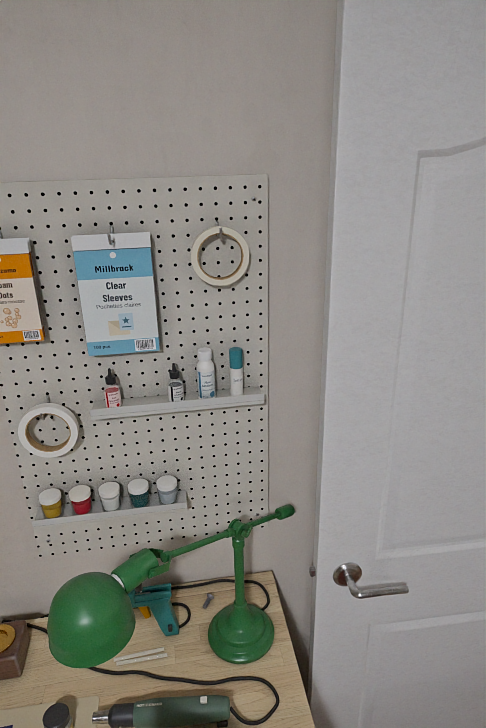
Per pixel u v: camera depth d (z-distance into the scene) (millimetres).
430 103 772
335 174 797
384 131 779
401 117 775
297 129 901
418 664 1281
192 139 880
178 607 1176
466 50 750
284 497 1209
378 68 744
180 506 1068
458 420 1008
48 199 857
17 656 1016
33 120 831
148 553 811
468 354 953
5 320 882
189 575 1254
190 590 1219
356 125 771
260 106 877
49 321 936
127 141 865
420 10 723
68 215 872
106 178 882
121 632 729
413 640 1244
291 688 1002
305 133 906
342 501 1046
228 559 1255
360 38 727
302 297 1024
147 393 1023
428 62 750
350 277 863
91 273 875
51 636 718
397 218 834
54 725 898
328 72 874
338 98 758
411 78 755
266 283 975
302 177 934
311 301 1030
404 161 800
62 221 874
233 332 1002
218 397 985
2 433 1031
